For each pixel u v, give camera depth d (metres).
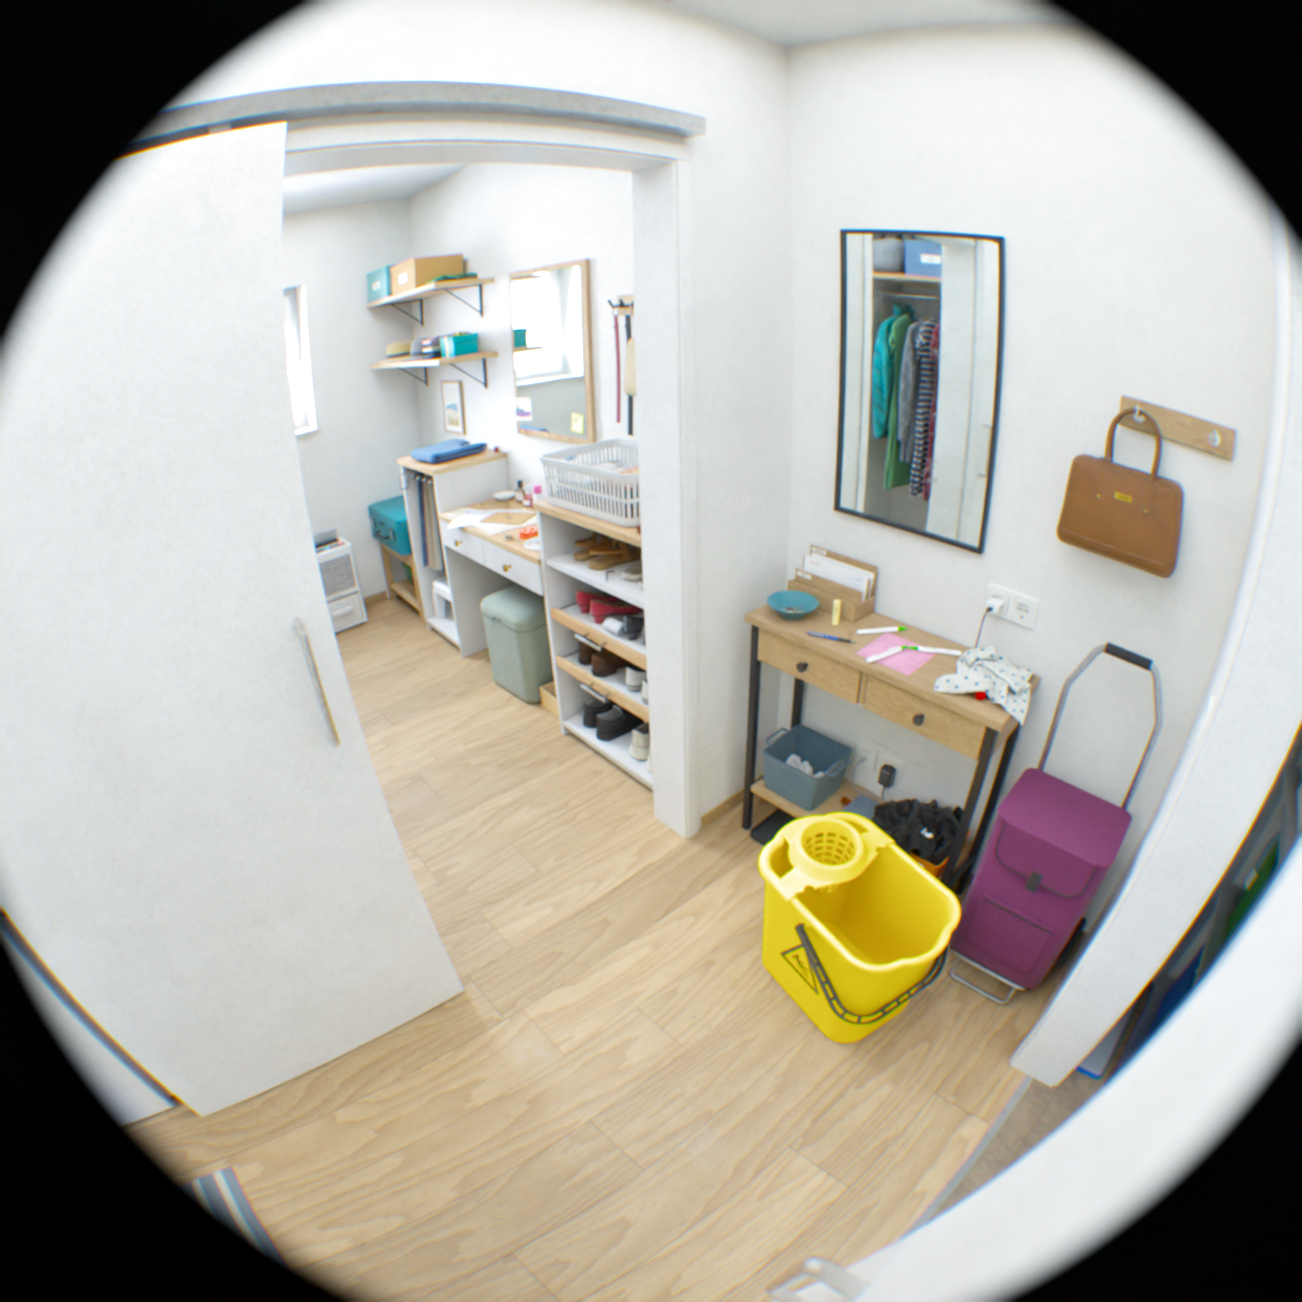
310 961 1.237
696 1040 1.514
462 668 3.223
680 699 1.950
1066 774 1.561
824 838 1.608
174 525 0.820
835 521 1.886
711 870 2.072
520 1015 1.572
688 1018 1.578
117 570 0.762
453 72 0.842
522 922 1.873
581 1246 0.968
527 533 2.571
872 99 1.230
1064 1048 1.173
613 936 1.836
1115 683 1.386
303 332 3.070
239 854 1.057
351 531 3.686
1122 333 1.087
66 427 0.618
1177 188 0.814
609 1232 1.008
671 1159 1.196
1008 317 1.281
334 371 3.242
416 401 3.685
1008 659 1.609
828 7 0.994
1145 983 0.985
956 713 1.470
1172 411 1.057
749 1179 1.138
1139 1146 0.086
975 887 1.490
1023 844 1.329
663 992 1.657
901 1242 0.281
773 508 1.939
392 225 3.088
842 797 2.068
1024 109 0.976
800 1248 0.952
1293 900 0.086
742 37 1.201
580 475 2.237
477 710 2.897
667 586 1.818
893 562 1.787
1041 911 1.347
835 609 1.782
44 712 0.700
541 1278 0.877
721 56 1.195
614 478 1.949
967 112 1.081
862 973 1.280
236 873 1.059
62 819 0.749
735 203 1.431
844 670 1.687
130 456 0.724
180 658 0.889
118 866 0.853
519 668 2.859
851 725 2.102
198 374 0.764
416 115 0.848
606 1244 0.978
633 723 2.630
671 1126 1.281
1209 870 0.839
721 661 2.007
